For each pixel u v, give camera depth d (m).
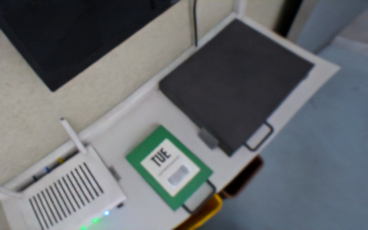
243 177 1.142
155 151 0.499
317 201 0.980
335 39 1.381
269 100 0.426
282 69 0.447
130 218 0.458
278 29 0.967
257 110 0.427
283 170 1.111
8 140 0.480
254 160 0.993
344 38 1.362
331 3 0.742
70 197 0.490
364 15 1.406
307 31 0.817
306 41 0.922
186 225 1.147
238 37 0.541
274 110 0.419
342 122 1.116
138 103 0.595
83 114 0.549
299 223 0.961
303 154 1.108
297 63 0.438
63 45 0.297
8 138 0.476
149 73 0.581
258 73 0.469
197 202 0.424
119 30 0.328
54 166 0.588
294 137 1.176
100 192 0.474
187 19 0.525
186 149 0.474
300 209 0.987
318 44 1.153
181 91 0.525
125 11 0.311
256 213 1.055
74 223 0.453
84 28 0.296
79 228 0.447
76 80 0.467
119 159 0.546
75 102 0.508
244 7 0.590
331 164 1.036
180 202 0.418
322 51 1.374
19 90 0.413
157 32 0.499
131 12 0.318
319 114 1.181
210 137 0.474
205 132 0.484
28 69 0.394
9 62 0.368
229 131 0.431
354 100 1.153
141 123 0.578
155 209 0.450
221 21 0.614
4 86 0.392
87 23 0.294
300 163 1.092
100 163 0.513
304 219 0.962
